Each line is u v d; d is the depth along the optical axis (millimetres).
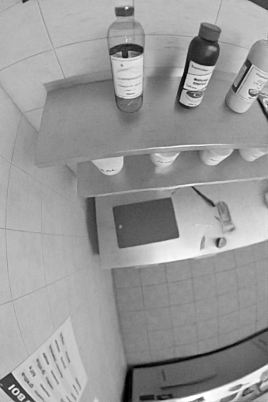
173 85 427
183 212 1124
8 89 362
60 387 307
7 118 397
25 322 347
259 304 1714
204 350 1574
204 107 407
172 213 1107
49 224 646
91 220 1345
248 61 263
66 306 635
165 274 1851
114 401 662
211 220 1111
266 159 728
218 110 406
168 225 1088
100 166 587
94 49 324
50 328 459
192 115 398
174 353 1578
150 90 419
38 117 521
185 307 1746
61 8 183
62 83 407
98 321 1020
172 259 1048
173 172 701
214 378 977
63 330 538
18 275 391
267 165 720
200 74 288
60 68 358
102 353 894
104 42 309
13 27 176
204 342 1610
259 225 1101
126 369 1466
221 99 418
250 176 703
